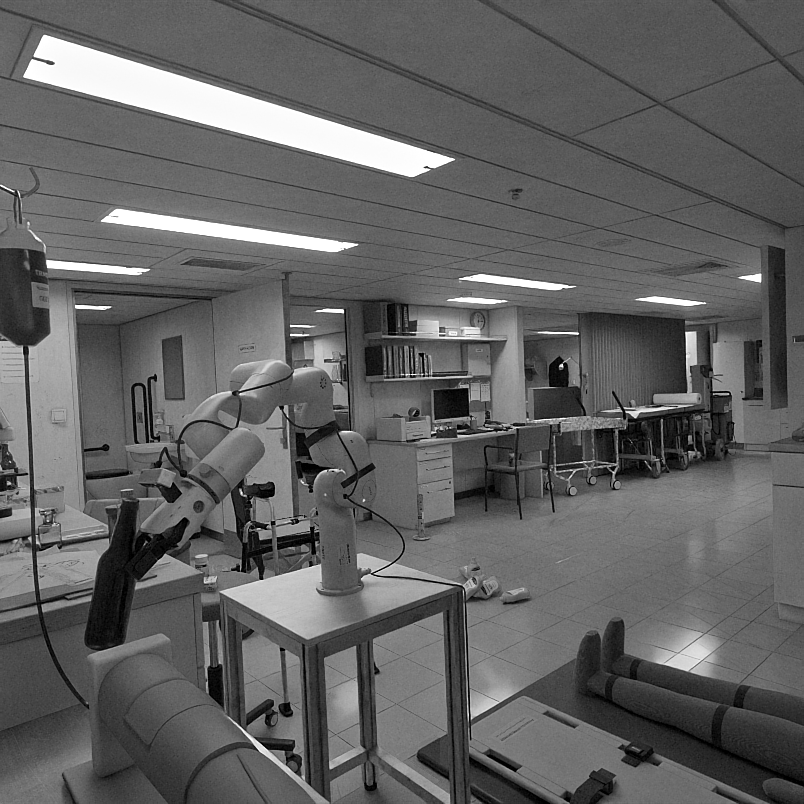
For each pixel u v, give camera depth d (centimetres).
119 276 398.0
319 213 271.1
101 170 207.9
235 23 127.6
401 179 230.2
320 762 132.0
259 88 155.6
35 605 111.2
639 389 824.6
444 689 252.6
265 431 420.0
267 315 409.8
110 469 637.6
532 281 489.3
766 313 349.9
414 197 253.5
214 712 65.6
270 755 82.9
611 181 243.2
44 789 77.7
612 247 371.4
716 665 263.3
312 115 171.3
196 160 202.5
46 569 130.2
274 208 261.8
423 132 187.5
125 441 684.2
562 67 151.3
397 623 145.6
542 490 639.1
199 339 522.8
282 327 397.4
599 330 757.0
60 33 128.0
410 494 526.7
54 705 109.8
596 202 272.2
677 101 173.3
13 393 382.3
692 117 184.7
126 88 152.0
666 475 745.3
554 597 352.0
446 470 541.4
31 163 199.1
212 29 129.3
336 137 187.6
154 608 121.5
